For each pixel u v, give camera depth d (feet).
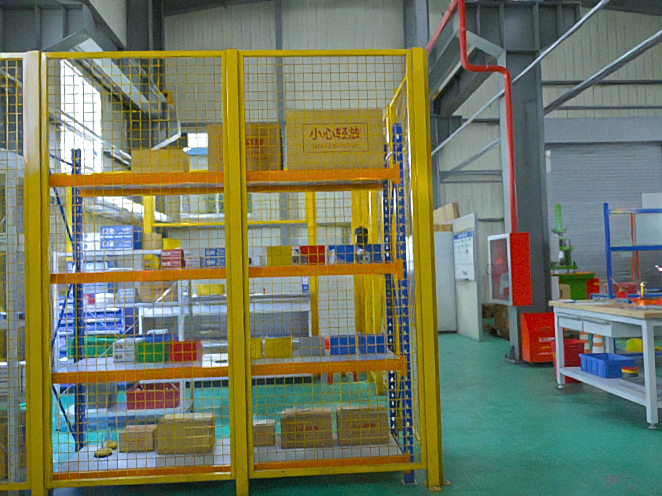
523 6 22.966
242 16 43.588
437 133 39.281
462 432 13.070
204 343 19.416
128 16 38.497
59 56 9.798
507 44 22.919
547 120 43.090
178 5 42.763
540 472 10.403
